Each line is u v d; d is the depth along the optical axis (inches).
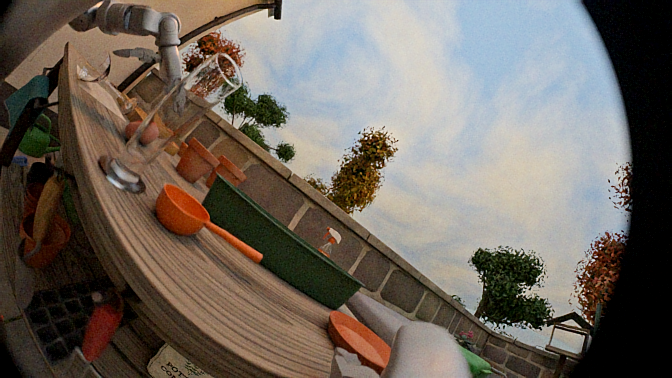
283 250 11.29
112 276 3.56
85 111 4.72
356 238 32.28
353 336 7.02
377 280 29.90
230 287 5.67
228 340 2.97
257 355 3.00
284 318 5.92
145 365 7.20
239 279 6.86
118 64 24.97
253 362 2.69
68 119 3.34
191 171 16.07
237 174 24.38
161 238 4.83
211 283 4.99
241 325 3.91
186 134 33.26
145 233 4.21
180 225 5.81
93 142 4.33
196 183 19.12
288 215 31.59
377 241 31.51
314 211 32.42
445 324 27.42
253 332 3.91
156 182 8.54
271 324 4.93
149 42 28.99
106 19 3.28
